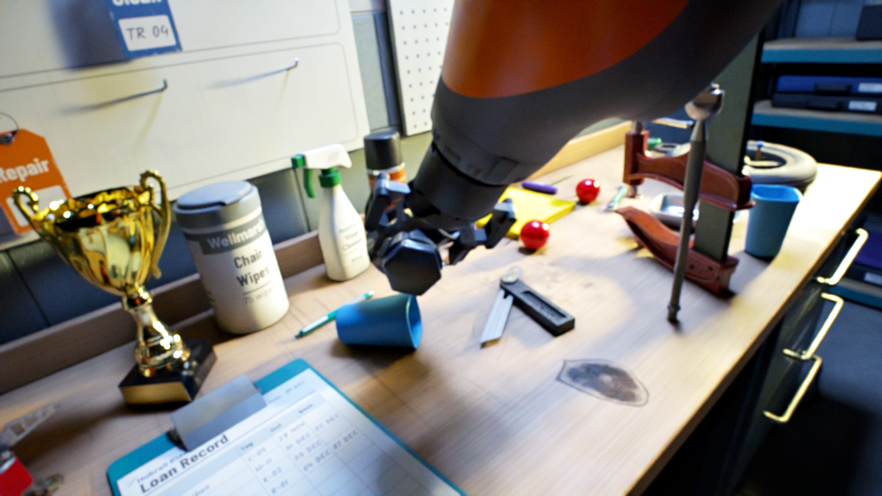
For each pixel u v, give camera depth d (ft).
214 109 2.084
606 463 1.281
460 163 1.037
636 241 2.506
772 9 0.704
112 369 1.916
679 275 1.743
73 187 1.823
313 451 1.407
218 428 1.511
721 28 0.766
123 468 1.408
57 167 1.724
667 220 2.598
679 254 1.707
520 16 0.701
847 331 5.368
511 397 1.558
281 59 2.208
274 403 1.619
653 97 0.838
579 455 1.316
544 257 2.448
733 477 2.957
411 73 2.704
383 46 2.586
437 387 1.640
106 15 1.725
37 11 1.591
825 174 3.150
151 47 1.801
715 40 0.775
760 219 2.116
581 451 1.328
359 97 2.538
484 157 0.986
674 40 0.729
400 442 1.414
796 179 2.770
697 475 3.170
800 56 5.310
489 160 0.990
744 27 0.746
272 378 1.751
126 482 1.353
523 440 1.388
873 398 4.421
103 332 2.007
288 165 2.395
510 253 2.531
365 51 2.526
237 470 1.364
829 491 3.629
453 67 0.892
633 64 0.732
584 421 1.428
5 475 1.242
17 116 1.643
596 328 1.850
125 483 1.350
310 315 2.162
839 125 5.253
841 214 2.548
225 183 2.004
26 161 1.657
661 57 0.742
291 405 1.602
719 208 1.871
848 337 5.271
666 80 0.800
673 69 0.783
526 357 1.737
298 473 1.336
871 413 4.264
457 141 0.993
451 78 0.914
